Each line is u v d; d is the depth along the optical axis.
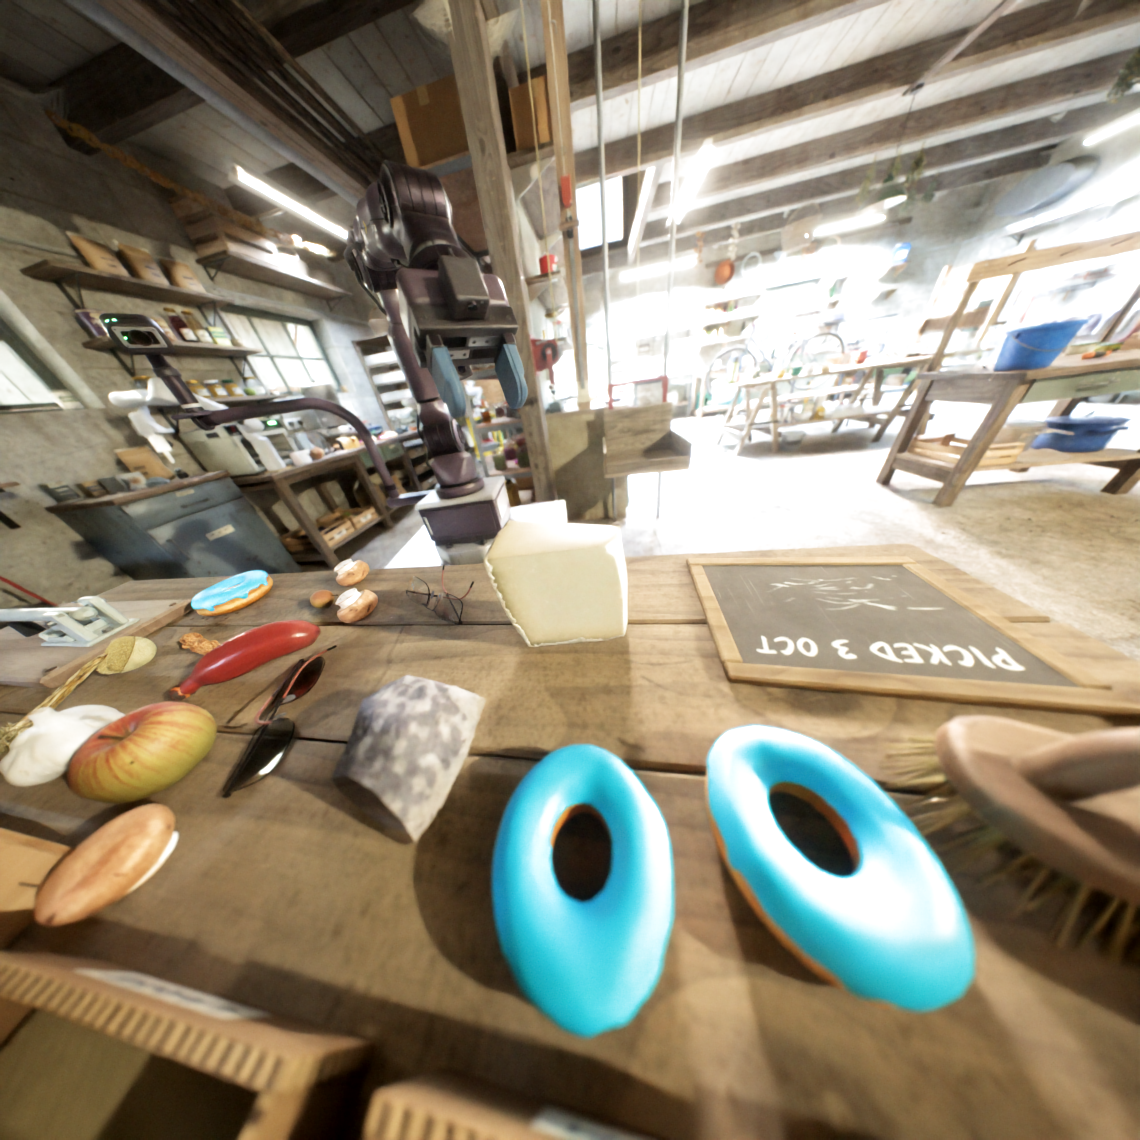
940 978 0.101
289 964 0.143
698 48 1.590
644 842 0.138
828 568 0.323
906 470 1.965
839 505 1.960
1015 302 3.850
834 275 4.693
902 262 4.446
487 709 0.244
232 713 0.279
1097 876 0.105
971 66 1.962
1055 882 0.128
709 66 1.863
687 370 5.654
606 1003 0.106
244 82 1.138
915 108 2.530
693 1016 0.117
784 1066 0.106
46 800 0.232
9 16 1.180
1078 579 1.170
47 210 1.450
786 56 1.882
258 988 0.138
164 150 1.811
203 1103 0.107
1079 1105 0.095
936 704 0.199
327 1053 0.102
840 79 2.047
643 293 5.202
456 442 0.661
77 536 1.480
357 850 0.177
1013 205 3.748
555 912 0.125
